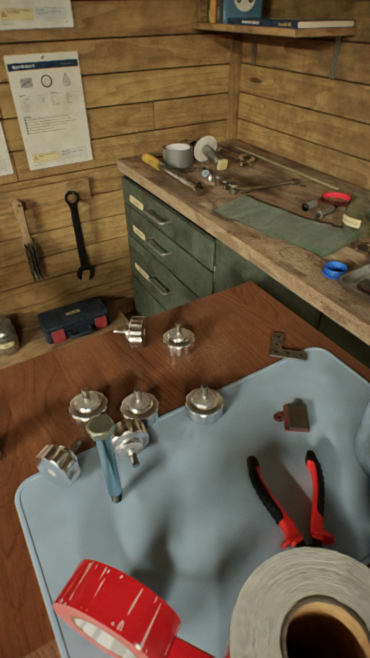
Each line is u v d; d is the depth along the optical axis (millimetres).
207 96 1534
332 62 1197
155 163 1343
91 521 463
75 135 1363
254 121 1569
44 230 1493
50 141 1333
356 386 622
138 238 1537
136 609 310
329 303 783
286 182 1250
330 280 832
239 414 581
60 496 486
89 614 303
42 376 643
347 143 1251
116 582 320
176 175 1260
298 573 300
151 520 464
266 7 1340
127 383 631
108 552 437
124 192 1507
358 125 1198
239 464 519
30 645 374
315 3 1184
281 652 264
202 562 429
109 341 708
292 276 850
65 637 377
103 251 1666
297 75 1325
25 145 1302
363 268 835
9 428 566
